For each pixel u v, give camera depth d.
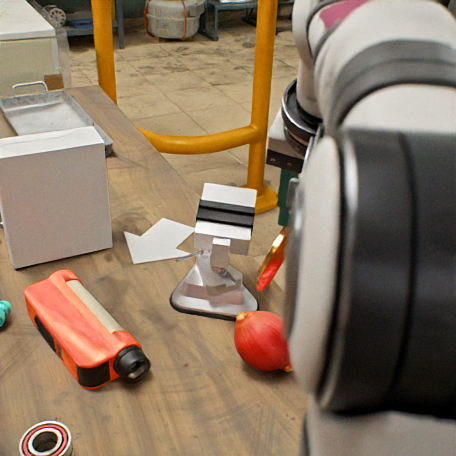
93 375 0.674
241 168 3.095
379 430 0.125
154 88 4.116
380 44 0.178
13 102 1.411
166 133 3.451
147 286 0.856
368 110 0.162
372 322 0.113
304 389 0.138
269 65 2.420
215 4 5.200
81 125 1.348
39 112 1.406
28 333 0.763
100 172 0.853
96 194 0.868
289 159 0.488
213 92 4.090
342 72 0.184
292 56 4.929
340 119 0.173
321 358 0.122
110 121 1.383
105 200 0.881
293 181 0.411
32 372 0.706
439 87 0.162
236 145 2.519
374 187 0.117
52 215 0.853
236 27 5.716
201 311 0.805
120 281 0.864
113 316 0.798
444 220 0.114
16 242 0.851
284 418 0.662
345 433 0.131
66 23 4.857
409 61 0.168
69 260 0.904
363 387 0.121
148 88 4.112
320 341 0.120
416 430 0.121
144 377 0.706
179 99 3.946
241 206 0.754
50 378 0.699
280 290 0.860
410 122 0.149
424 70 0.165
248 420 0.658
